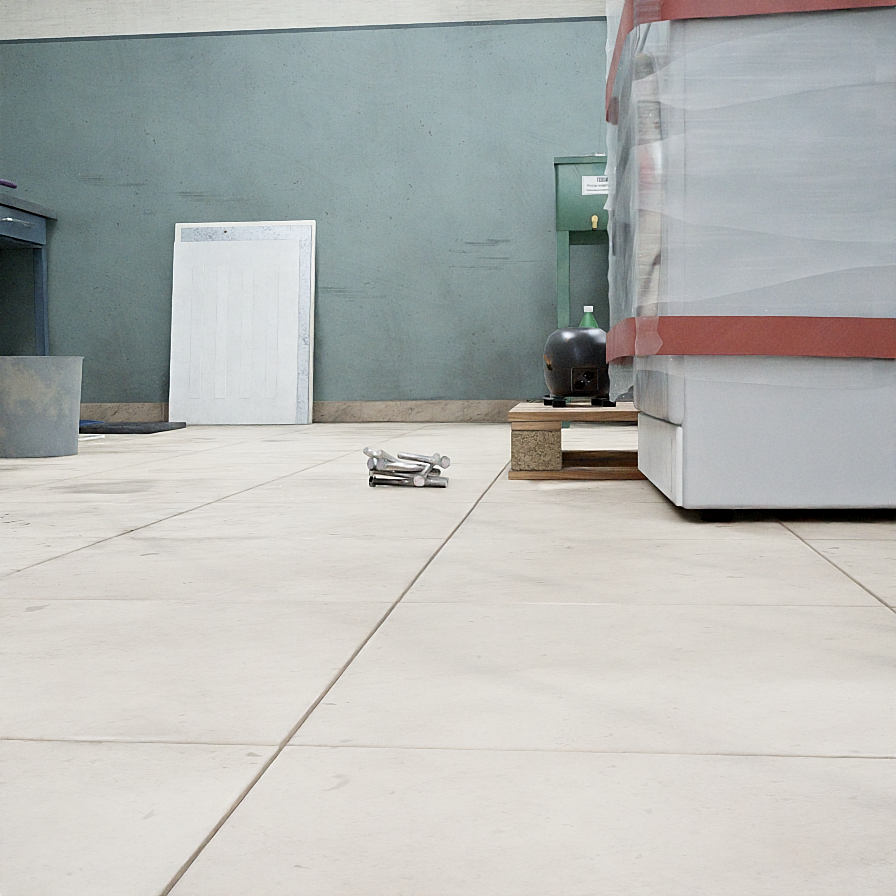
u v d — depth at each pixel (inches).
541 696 29.22
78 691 30.04
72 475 95.74
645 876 18.73
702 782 22.99
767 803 21.84
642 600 41.23
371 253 192.25
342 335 193.46
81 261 197.09
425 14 189.29
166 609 40.48
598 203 163.65
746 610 39.31
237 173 193.70
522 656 33.33
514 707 28.29
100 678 31.31
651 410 70.63
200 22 192.93
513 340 190.77
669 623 37.43
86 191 196.35
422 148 190.51
